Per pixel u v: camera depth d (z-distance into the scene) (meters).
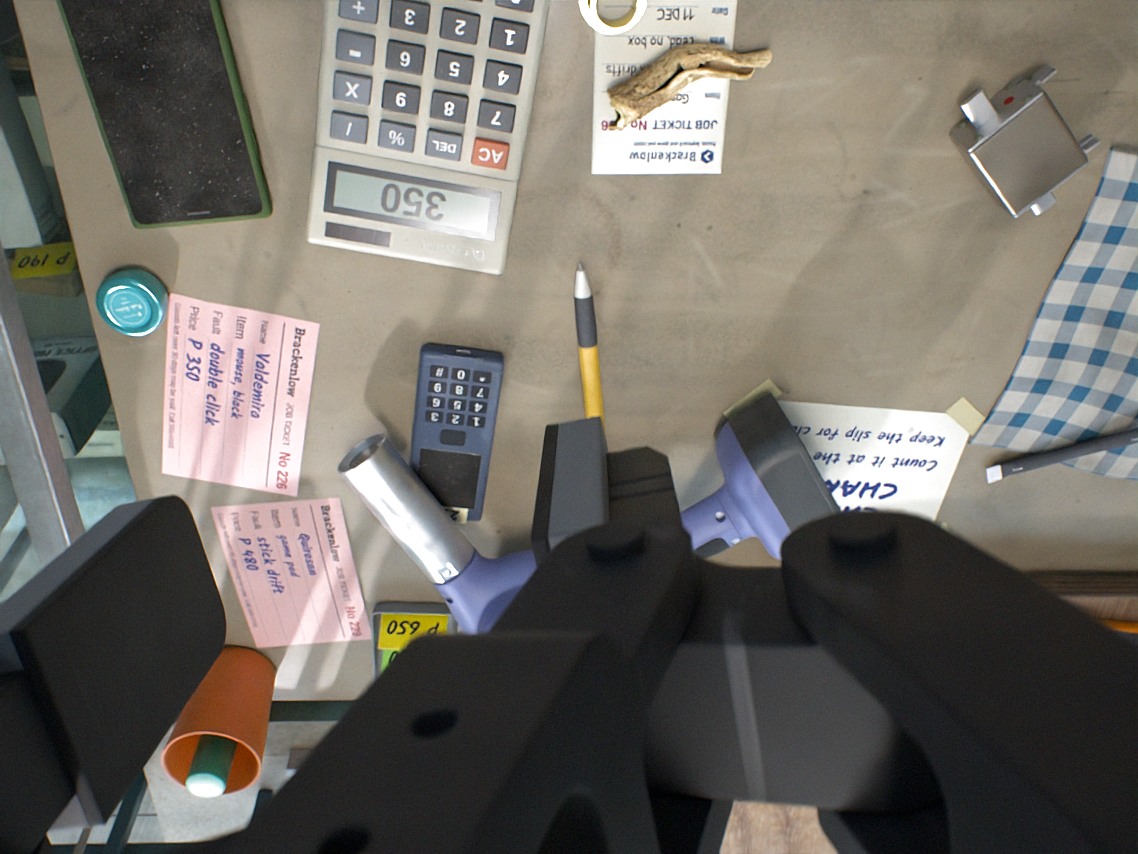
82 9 0.472
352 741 0.052
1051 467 0.666
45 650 0.094
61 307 1.014
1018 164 0.517
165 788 0.790
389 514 0.601
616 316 0.587
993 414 0.637
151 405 0.606
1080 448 0.648
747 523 0.605
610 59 0.506
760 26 0.501
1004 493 0.677
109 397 0.748
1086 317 0.602
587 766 0.056
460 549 0.624
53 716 0.095
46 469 0.564
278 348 0.586
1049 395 0.632
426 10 0.474
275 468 0.634
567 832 0.059
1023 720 0.051
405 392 0.609
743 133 0.530
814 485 0.578
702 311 0.588
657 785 0.080
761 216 0.557
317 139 0.510
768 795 0.077
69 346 0.752
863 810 0.074
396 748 0.051
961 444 0.651
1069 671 0.054
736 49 0.506
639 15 0.475
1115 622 0.704
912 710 0.058
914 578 0.067
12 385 0.557
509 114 0.503
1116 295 0.595
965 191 0.555
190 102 0.498
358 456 0.616
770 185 0.547
